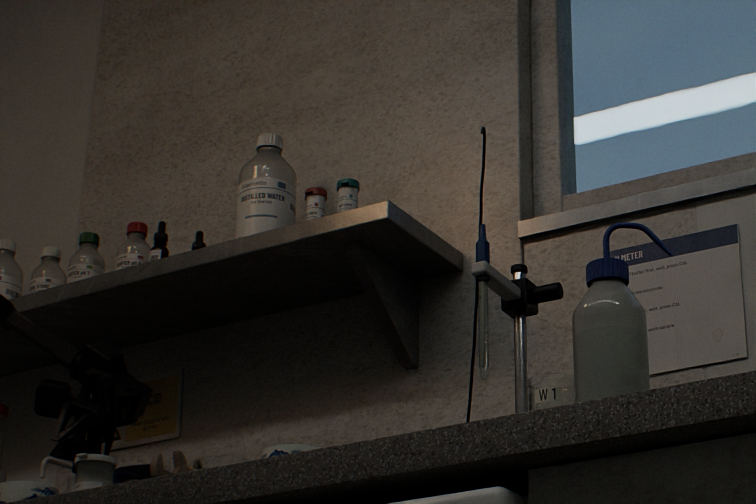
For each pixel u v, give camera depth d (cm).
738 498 136.3
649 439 139.6
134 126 272.8
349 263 228.1
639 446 141.5
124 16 283.7
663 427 136.9
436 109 245.3
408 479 148.5
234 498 153.4
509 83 241.1
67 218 272.6
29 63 291.4
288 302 241.1
